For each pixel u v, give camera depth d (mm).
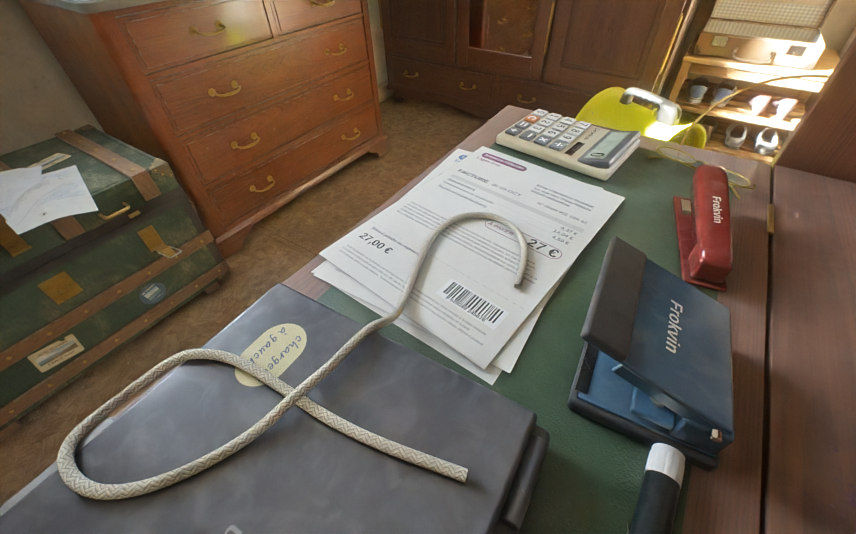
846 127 459
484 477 211
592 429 264
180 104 1166
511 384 289
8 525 197
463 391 248
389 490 207
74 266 988
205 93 1215
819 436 259
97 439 229
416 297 347
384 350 271
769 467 246
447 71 2248
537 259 381
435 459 212
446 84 2304
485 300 343
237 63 1264
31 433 1016
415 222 426
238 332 284
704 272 349
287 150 1565
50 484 211
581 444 257
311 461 218
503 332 318
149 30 1036
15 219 891
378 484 209
